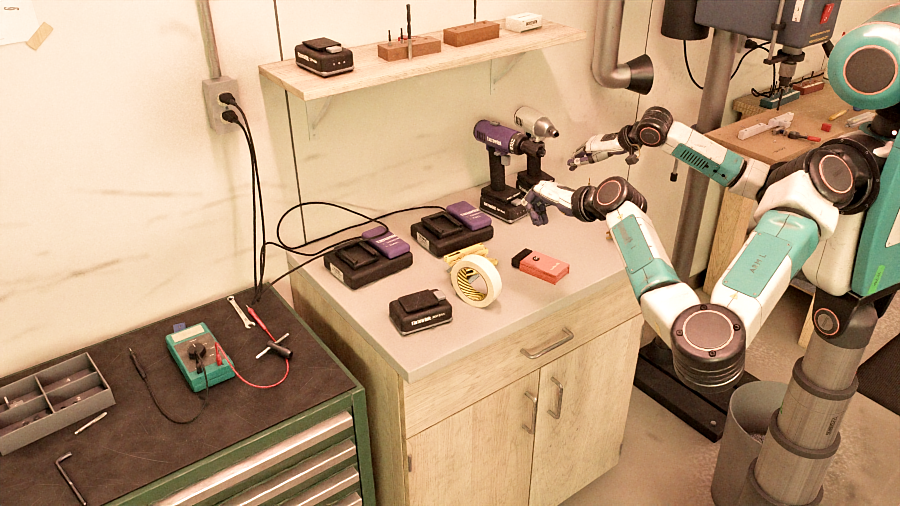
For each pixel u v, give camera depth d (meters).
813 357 1.346
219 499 1.244
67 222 1.357
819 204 1.020
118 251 1.445
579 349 1.705
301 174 1.635
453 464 1.587
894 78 1.006
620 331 1.790
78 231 1.378
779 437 1.446
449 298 1.522
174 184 1.458
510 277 1.592
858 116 2.405
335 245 1.705
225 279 1.631
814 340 1.339
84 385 1.319
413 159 1.820
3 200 1.270
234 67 1.429
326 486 1.384
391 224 1.802
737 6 1.868
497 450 1.676
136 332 1.488
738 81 2.606
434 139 1.834
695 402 2.431
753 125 2.029
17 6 1.154
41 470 1.165
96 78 1.279
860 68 1.029
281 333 1.486
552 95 2.032
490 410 1.583
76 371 1.370
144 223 1.454
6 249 1.309
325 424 1.313
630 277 1.057
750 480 1.554
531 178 1.880
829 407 1.354
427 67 1.452
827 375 1.332
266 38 1.444
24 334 1.397
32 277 1.360
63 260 1.383
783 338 2.810
